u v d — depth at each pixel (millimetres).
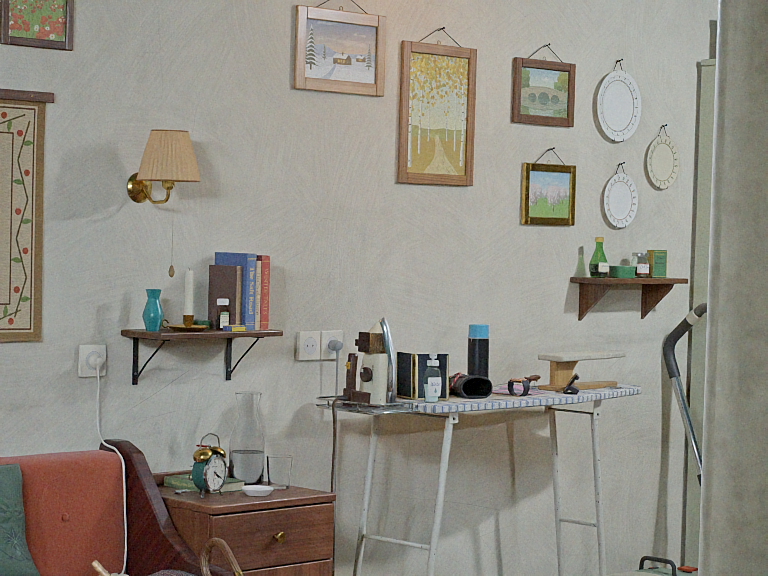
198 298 5471
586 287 6613
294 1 5673
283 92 5659
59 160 5122
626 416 6849
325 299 5812
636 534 6919
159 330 5288
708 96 7004
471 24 6203
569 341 6613
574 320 6626
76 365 5189
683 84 6993
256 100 5588
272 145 5638
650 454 6955
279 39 5639
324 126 5778
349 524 5924
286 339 5710
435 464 6178
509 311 6392
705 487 402
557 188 6521
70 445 5187
